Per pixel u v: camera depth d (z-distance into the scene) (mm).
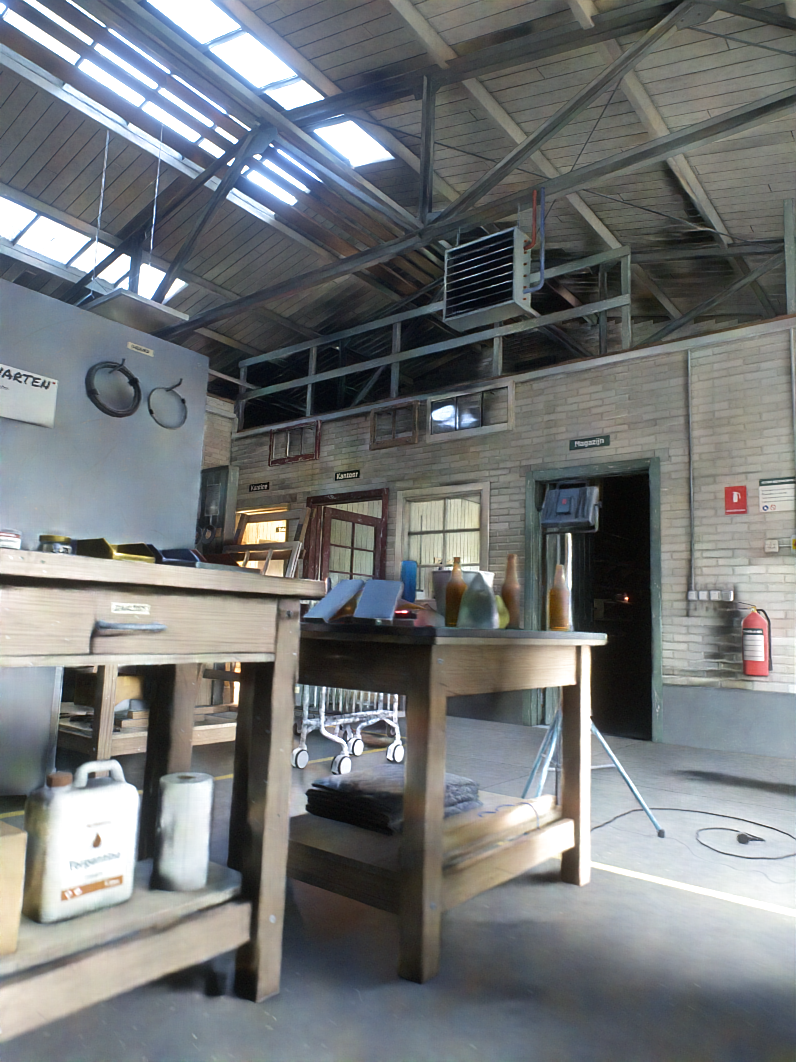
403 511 7185
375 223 8267
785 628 4979
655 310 9629
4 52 5841
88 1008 1474
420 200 5298
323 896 2127
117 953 1307
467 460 6801
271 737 1592
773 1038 1453
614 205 7080
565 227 7783
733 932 1970
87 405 1800
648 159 4278
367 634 1797
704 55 4825
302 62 5776
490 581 2607
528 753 4722
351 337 10783
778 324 5213
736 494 5284
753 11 3942
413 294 9600
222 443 8924
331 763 3801
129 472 1881
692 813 3278
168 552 1856
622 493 8488
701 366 5568
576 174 4530
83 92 6152
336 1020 1464
